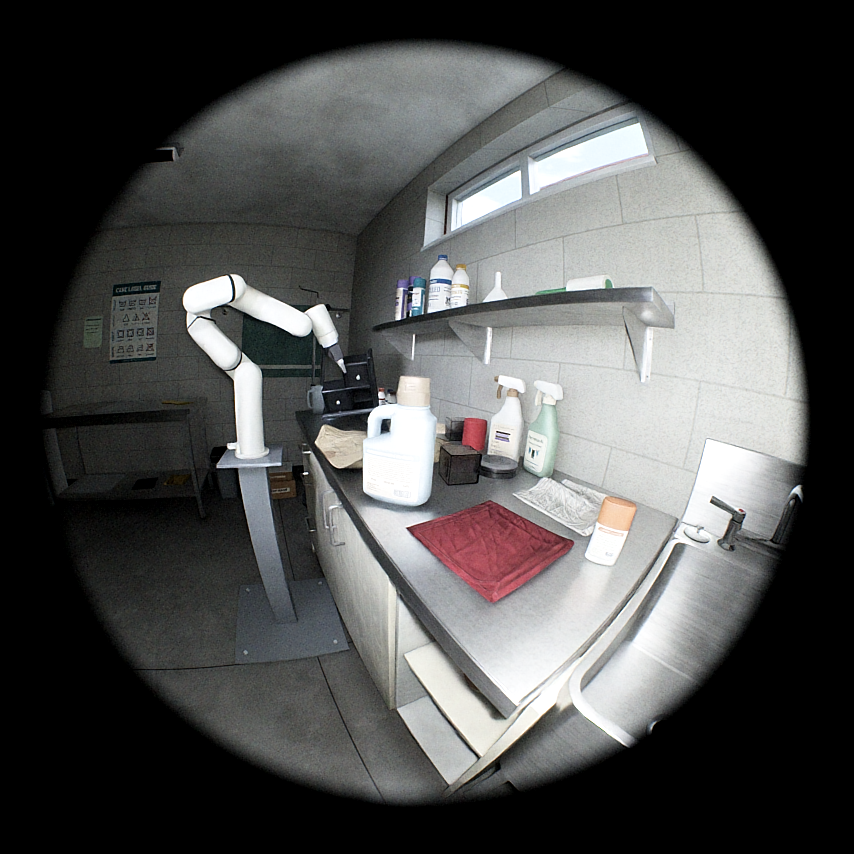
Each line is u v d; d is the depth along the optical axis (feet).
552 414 2.268
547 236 2.385
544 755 0.519
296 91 1.956
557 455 2.590
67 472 4.181
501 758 0.757
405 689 1.969
